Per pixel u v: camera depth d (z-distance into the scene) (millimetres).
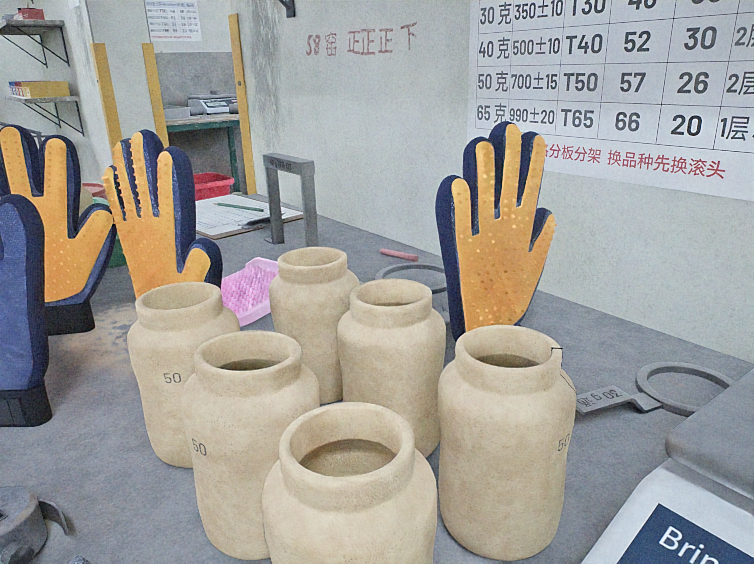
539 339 338
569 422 314
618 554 258
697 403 493
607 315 666
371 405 273
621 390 478
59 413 506
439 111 845
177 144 4086
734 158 543
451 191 440
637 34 588
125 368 580
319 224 1086
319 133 1125
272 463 317
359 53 963
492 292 507
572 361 567
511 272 521
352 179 1071
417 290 422
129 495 406
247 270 805
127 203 524
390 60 905
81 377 565
